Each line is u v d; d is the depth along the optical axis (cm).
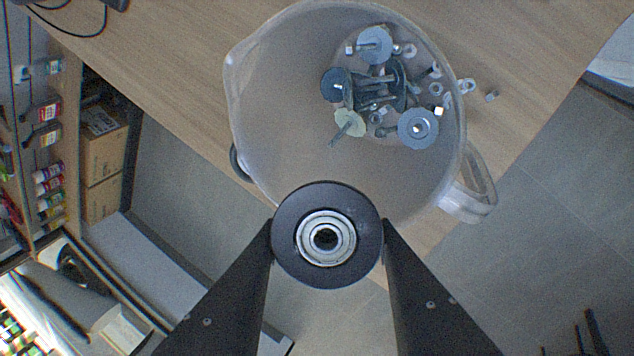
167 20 42.3
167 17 42.1
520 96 29.1
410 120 29.4
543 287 128.2
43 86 143.7
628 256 105.9
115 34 47.5
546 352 139.6
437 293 12.0
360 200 14.4
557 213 114.3
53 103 136.7
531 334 139.6
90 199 188.8
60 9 51.2
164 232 226.4
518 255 128.2
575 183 106.9
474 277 141.3
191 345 10.2
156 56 45.7
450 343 9.9
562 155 105.7
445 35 29.9
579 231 112.4
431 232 39.2
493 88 30.0
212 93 44.1
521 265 129.2
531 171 113.4
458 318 10.8
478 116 31.7
